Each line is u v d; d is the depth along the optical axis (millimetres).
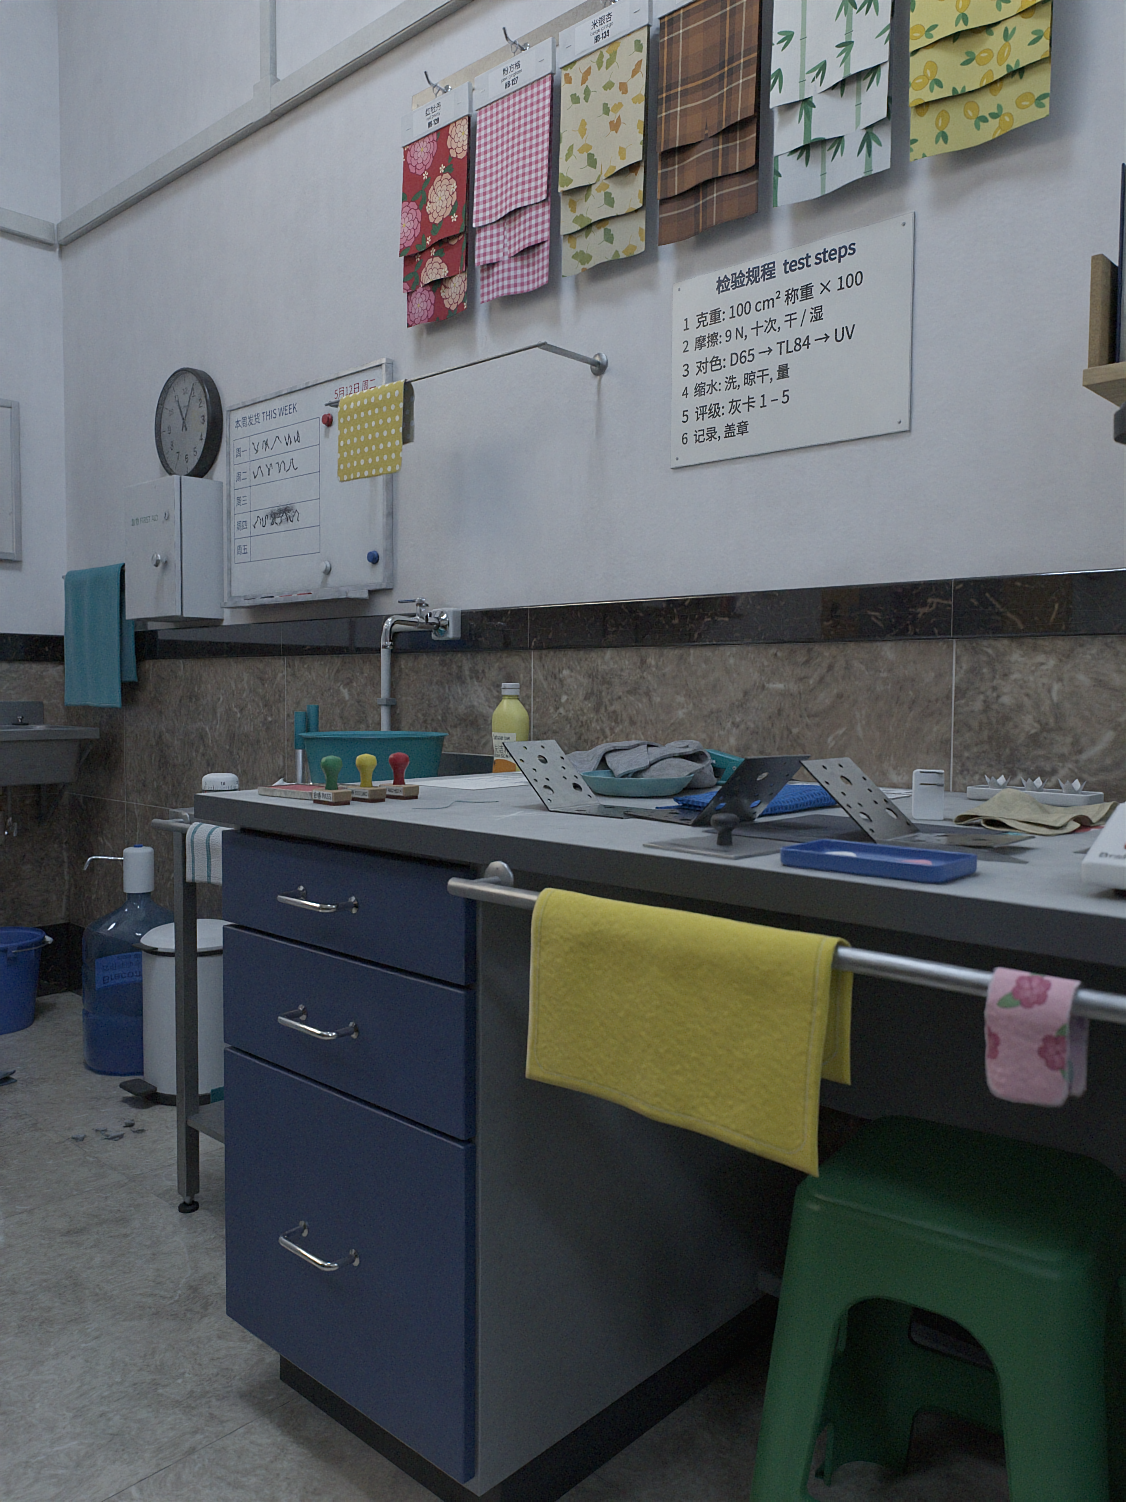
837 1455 1355
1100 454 1413
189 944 1990
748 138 1708
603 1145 1308
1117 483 1401
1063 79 1428
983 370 1510
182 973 1985
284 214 2592
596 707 1970
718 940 818
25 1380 1523
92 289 3252
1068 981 663
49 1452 1380
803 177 1653
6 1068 2762
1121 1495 1207
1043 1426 950
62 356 3394
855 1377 1349
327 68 2419
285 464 2595
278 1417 1449
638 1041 869
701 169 1763
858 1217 1050
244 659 2733
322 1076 1314
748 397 1756
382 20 2289
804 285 1683
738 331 1765
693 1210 1445
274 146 2610
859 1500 1307
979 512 1520
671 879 919
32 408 3336
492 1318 1185
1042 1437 949
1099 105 1401
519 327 2094
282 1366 1522
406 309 2311
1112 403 1402
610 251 1902
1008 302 1484
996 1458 1380
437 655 2251
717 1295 1493
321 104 2483
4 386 3276
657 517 1890
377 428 2132
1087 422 1423
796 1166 781
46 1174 2165
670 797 1423
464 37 2168
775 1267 1569
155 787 3056
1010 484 1491
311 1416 1452
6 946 2991
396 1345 1236
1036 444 1466
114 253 3155
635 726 1912
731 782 1085
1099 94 1400
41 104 3321
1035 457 1468
